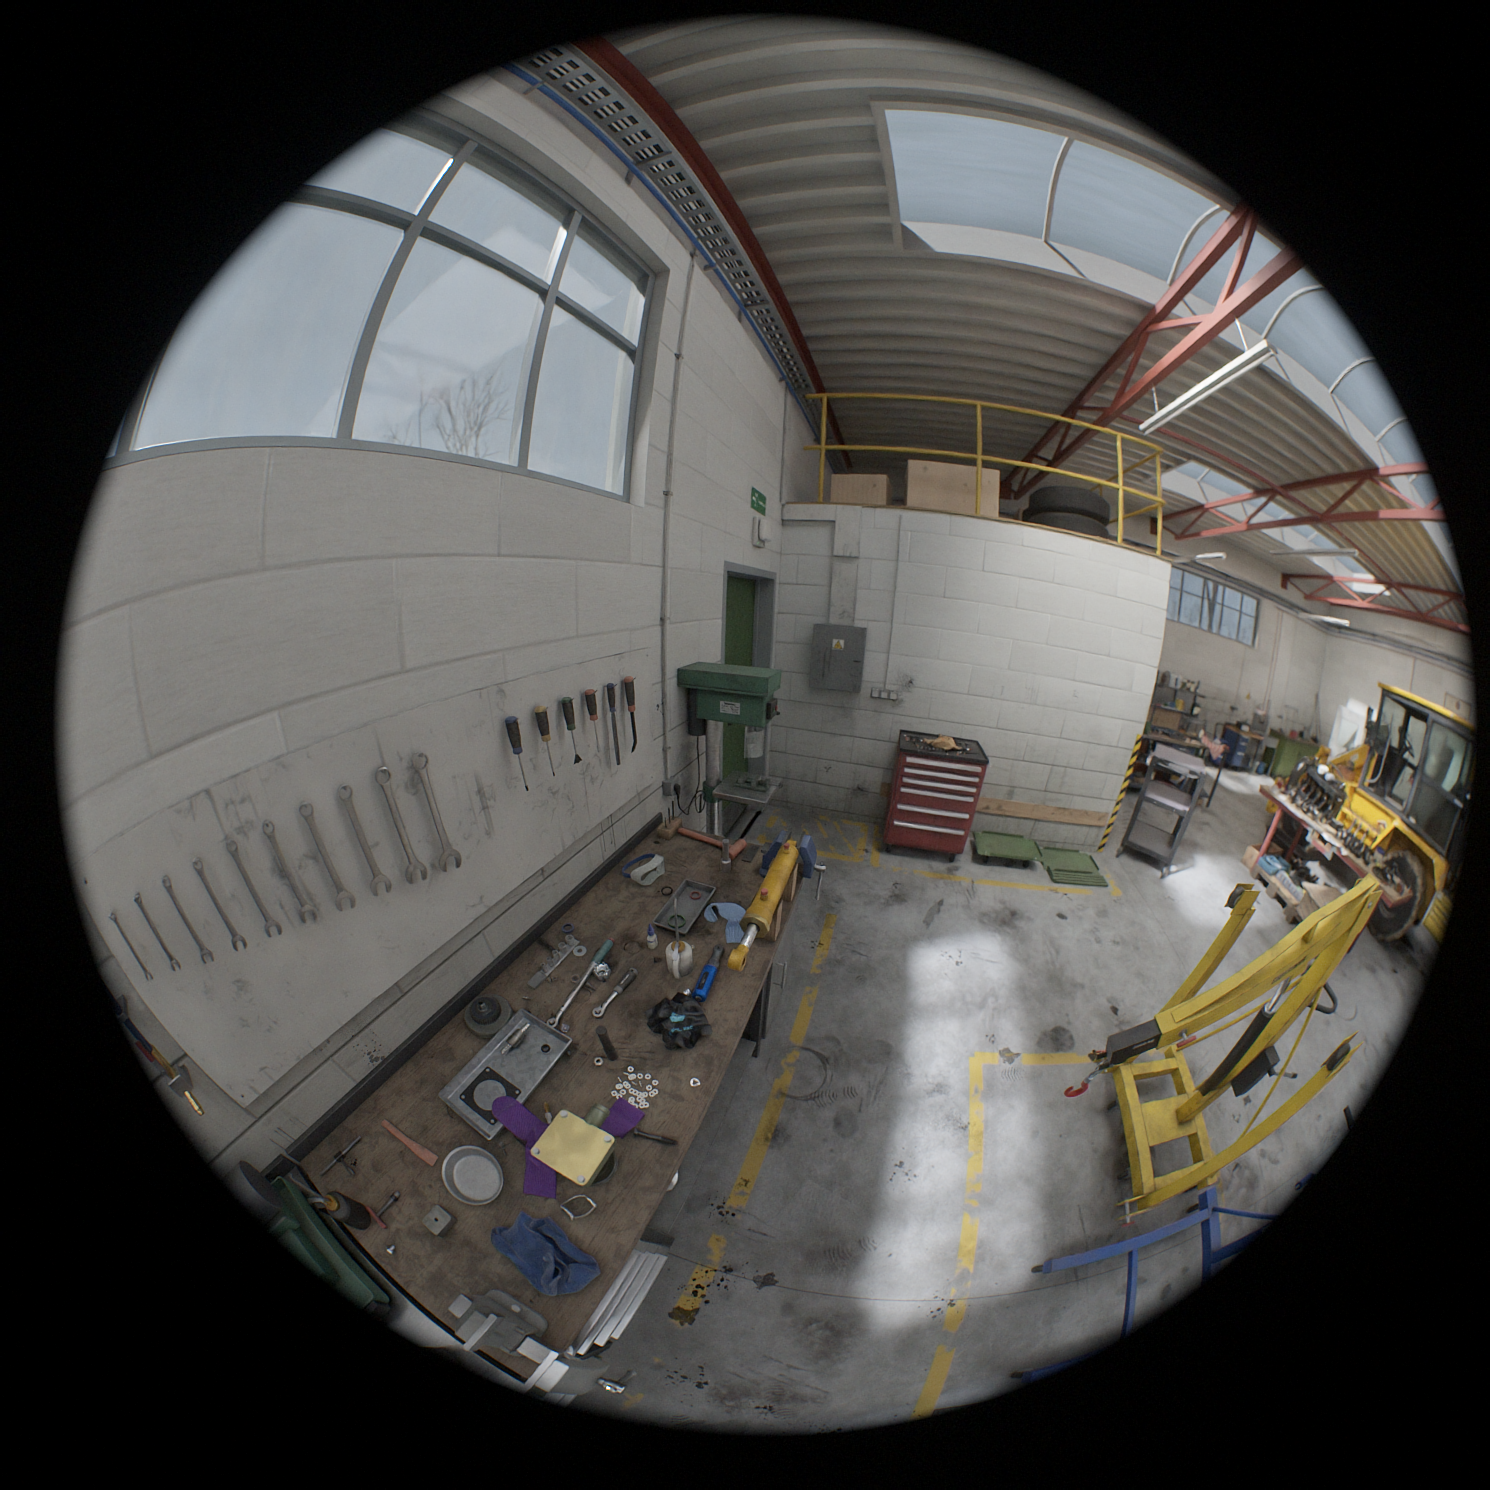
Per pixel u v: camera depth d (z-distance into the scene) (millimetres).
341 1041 417
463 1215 262
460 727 823
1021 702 2962
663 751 1875
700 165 752
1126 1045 600
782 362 2415
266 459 245
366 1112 370
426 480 603
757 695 1804
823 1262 587
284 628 388
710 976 1040
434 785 760
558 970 1016
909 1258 554
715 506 1975
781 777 3814
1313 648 3609
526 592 980
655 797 1853
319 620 458
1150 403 2078
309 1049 318
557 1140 460
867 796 3603
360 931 539
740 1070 1333
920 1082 1357
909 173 841
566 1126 496
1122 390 1760
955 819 2886
